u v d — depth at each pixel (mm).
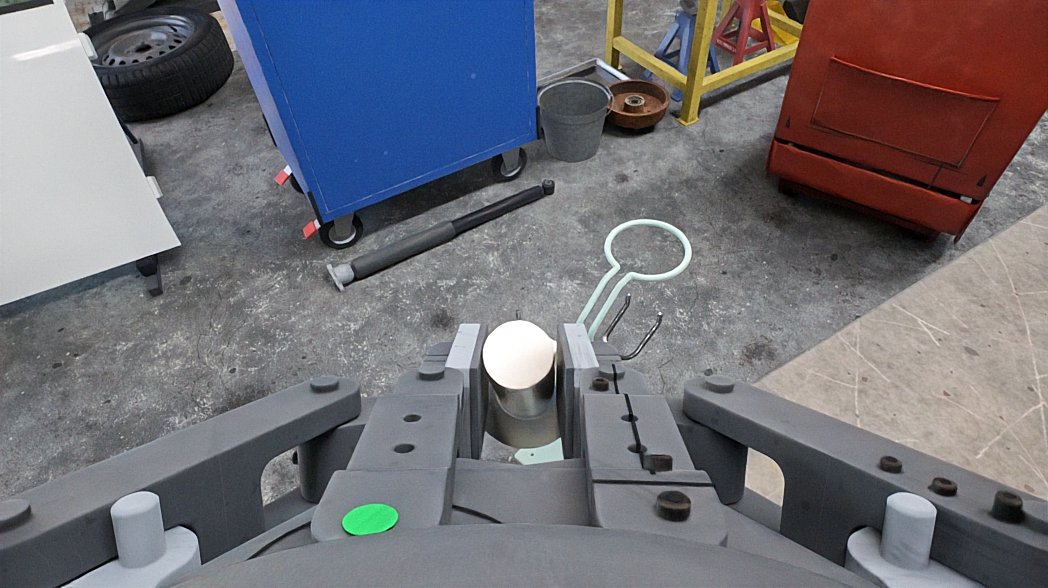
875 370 386
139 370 1551
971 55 1212
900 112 1364
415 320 1610
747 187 1885
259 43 1275
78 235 1636
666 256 1712
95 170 1611
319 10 1294
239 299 1694
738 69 2085
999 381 376
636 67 2390
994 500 69
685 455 74
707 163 1974
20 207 1567
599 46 2516
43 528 68
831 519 85
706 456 105
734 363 1466
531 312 1607
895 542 72
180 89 2289
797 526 90
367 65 1426
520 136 1803
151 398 1493
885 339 401
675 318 1566
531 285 1668
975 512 70
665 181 1927
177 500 81
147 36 2453
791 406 100
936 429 357
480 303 1636
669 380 1446
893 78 1298
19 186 1555
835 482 84
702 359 1479
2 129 1518
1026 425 356
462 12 1462
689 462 72
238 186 2031
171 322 1652
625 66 2399
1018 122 1244
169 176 2092
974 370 382
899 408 367
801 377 385
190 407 1470
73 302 1722
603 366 115
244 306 1675
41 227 1597
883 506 78
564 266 1708
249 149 2169
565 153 1988
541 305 1621
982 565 69
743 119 2122
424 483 63
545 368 131
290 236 1853
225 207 1965
